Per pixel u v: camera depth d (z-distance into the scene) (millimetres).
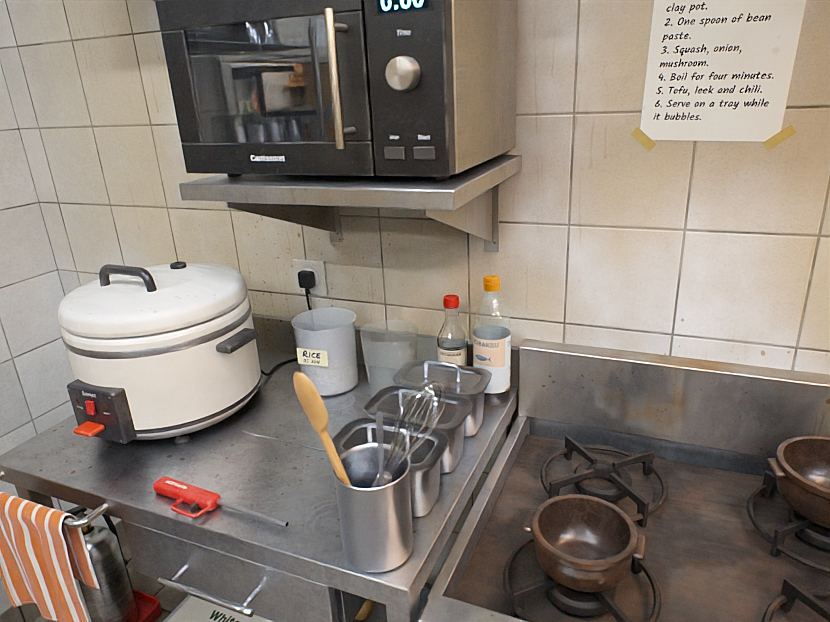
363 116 820
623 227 1089
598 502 873
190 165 970
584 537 886
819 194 952
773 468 923
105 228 1630
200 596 910
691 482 1092
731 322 1073
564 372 1183
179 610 1484
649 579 862
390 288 1334
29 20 1478
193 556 956
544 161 1104
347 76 809
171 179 1476
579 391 1184
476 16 834
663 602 849
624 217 1083
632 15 968
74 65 1472
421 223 1248
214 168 953
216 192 953
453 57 776
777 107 933
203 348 1092
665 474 1117
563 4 1002
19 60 1539
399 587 785
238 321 1155
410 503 819
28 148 1641
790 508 976
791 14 886
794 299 1019
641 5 958
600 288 1146
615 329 1162
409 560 827
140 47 1374
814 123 923
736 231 1018
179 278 1157
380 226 1289
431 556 850
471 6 812
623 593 867
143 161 1492
